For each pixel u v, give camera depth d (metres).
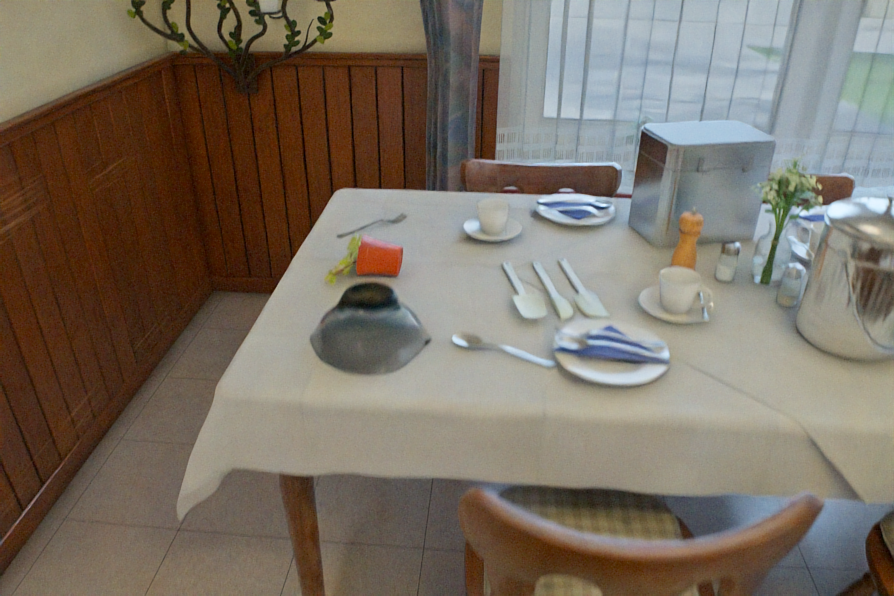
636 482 1.116
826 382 1.129
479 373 1.148
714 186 1.521
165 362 2.455
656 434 1.064
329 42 2.386
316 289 1.395
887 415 1.053
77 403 1.954
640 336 1.218
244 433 1.116
